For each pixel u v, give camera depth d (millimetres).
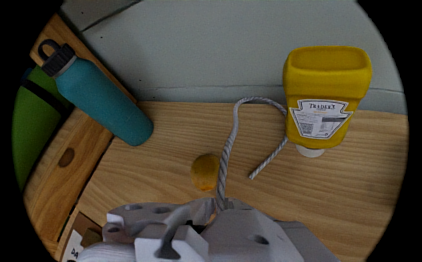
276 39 223
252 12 203
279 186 228
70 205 339
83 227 301
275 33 217
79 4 260
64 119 395
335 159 218
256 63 269
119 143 397
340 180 203
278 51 238
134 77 415
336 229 178
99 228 288
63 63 214
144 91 457
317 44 208
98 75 257
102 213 307
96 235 271
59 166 316
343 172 206
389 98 223
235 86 332
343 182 201
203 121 339
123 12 259
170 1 222
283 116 281
